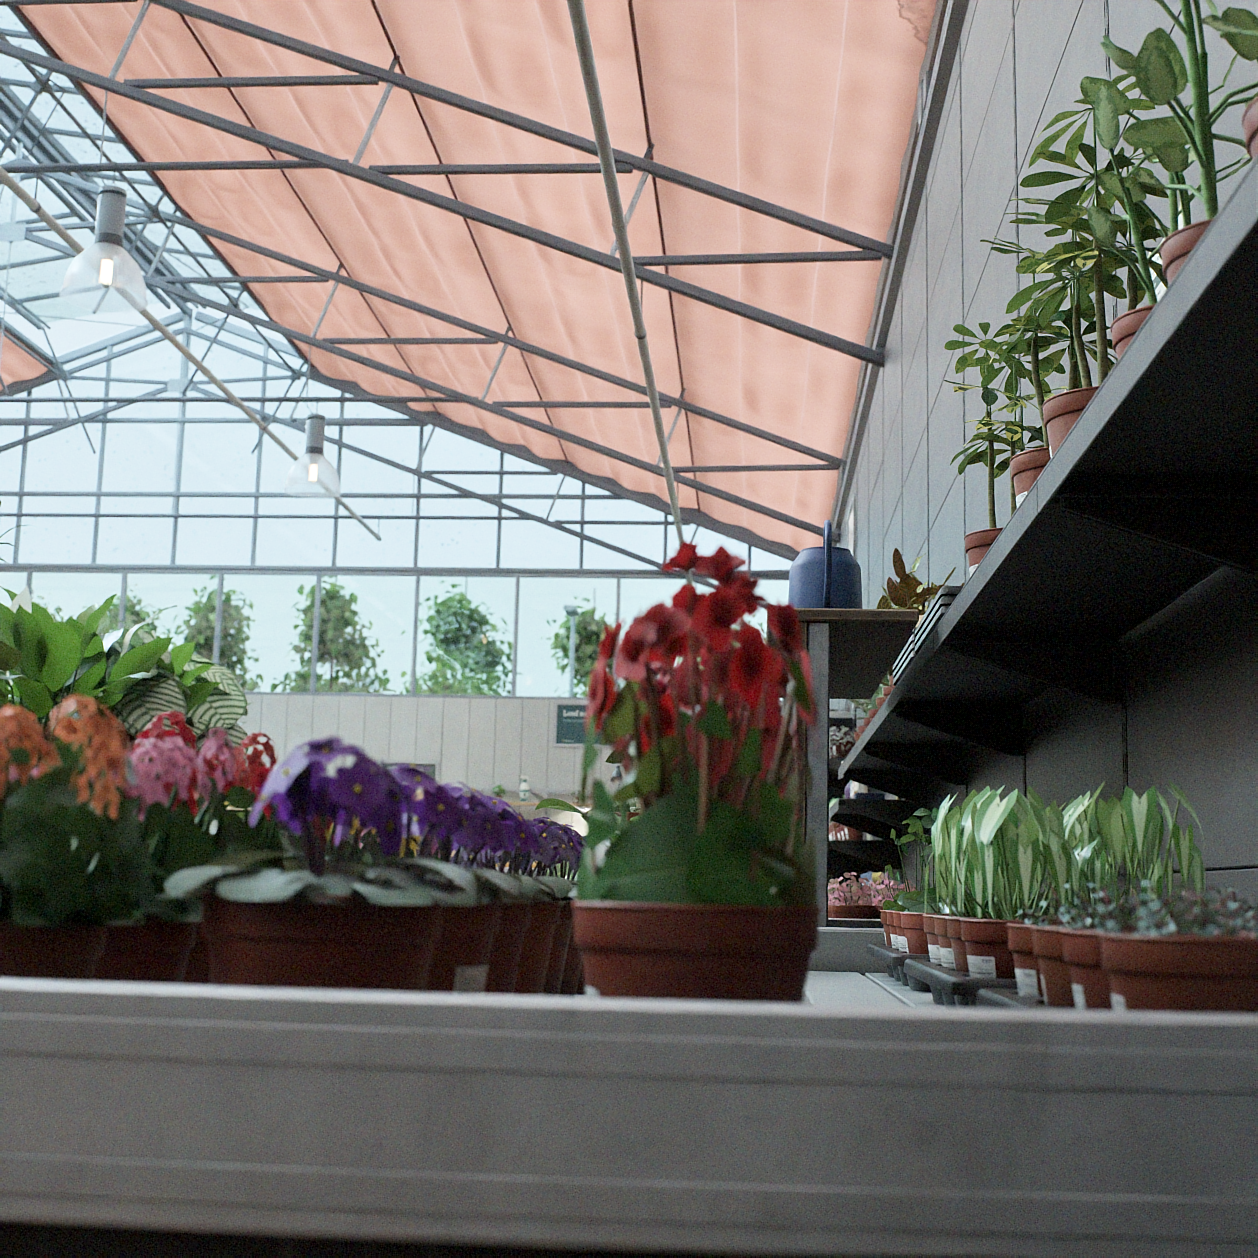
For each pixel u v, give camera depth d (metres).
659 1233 0.677
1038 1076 0.676
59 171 8.319
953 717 3.673
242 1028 0.700
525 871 1.489
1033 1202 0.668
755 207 8.020
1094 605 2.434
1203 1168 0.667
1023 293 2.137
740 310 7.944
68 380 16.466
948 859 1.724
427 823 1.009
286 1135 0.694
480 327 12.224
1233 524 1.696
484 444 16.132
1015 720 3.662
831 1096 0.681
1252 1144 0.667
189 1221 0.691
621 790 0.801
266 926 0.772
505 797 15.629
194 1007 0.704
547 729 15.700
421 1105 0.692
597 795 0.784
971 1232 0.668
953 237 5.110
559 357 12.148
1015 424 2.555
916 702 3.669
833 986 2.087
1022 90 3.778
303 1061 0.697
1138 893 2.554
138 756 0.958
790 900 0.830
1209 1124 0.669
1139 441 1.565
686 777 0.803
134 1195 0.693
